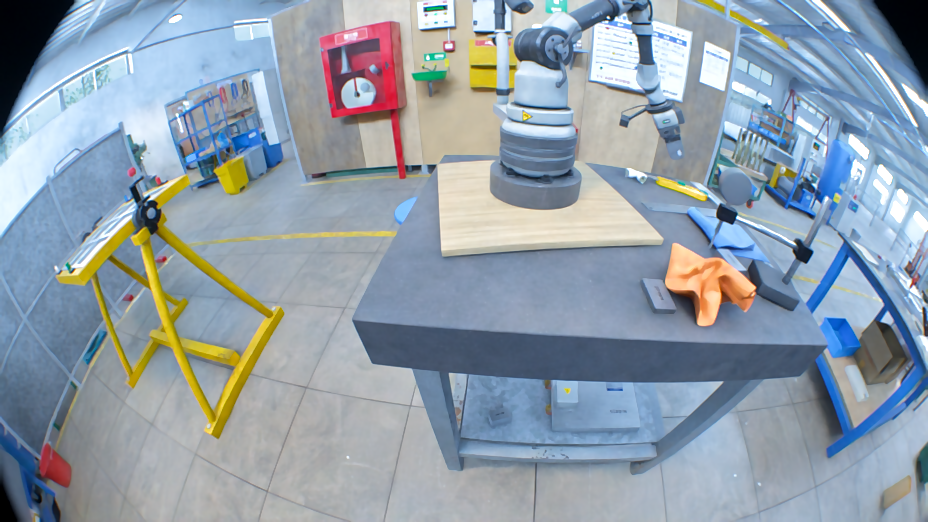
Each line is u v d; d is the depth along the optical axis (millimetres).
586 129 2336
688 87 1805
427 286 400
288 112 2366
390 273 421
